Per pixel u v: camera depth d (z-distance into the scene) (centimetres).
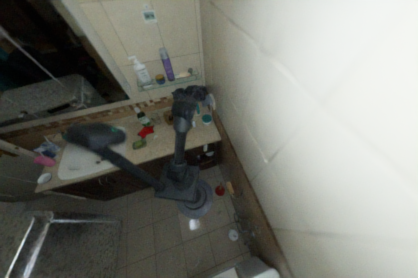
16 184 143.9
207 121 128.8
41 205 175.4
